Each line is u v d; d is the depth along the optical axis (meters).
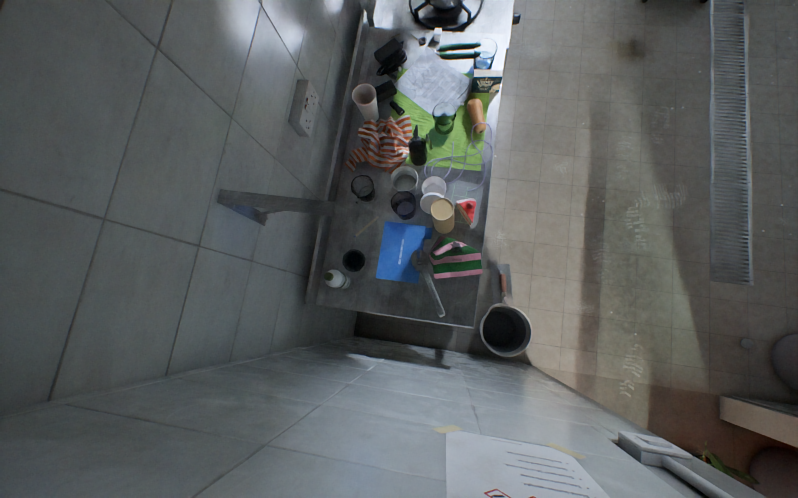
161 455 0.374
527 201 2.121
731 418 1.743
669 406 1.847
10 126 0.397
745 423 1.662
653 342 1.911
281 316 1.119
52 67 0.430
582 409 0.926
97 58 0.480
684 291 1.945
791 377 1.740
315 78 1.144
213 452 0.397
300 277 1.225
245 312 0.915
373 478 0.392
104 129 0.501
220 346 0.828
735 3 2.287
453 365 1.409
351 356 1.254
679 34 2.234
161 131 0.594
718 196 2.068
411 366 1.227
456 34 1.400
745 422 1.663
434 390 0.892
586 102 2.205
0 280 0.406
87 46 0.465
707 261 1.964
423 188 1.246
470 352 1.988
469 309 1.197
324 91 1.227
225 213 0.785
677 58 2.205
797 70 2.121
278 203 0.738
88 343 0.517
